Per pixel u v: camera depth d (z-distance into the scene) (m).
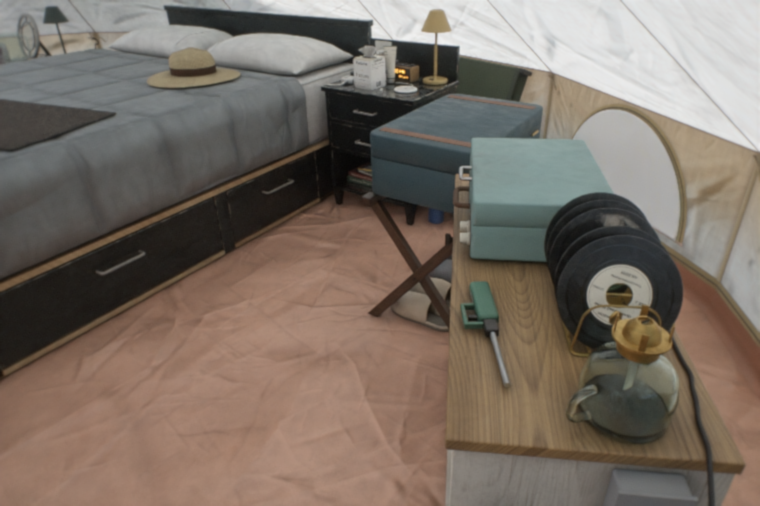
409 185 1.604
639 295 0.787
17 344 1.688
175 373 1.695
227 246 2.302
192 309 1.983
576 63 2.142
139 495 1.324
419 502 1.295
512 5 2.012
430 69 2.511
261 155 2.268
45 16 2.999
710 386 1.602
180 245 2.099
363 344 1.797
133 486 1.346
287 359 1.740
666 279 0.779
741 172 1.715
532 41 2.336
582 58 1.985
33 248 1.616
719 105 1.452
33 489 1.347
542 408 0.721
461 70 2.933
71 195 1.668
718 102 1.318
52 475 1.381
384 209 1.733
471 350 0.823
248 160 2.215
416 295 1.880
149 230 1.968
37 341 1.738
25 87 2.319
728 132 1.670
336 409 1.553
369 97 2.310
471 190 1.112
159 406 1.577
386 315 1.930
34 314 1.707
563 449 0.665
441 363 1.710
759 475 1.341
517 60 2.688
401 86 2.364
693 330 1.826
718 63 0.837
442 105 1.847
